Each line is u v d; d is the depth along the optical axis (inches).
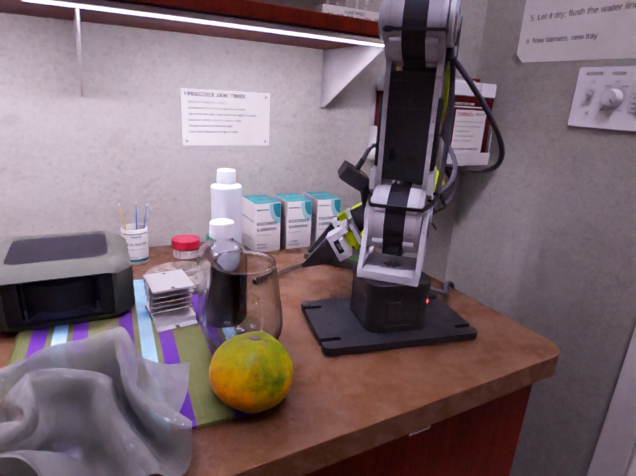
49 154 27.73
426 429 19.50
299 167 36.56
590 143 33.95
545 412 39.94
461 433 21.04
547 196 37.61
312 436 15.29
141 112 29.56
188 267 27.25
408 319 21.79
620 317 33.32
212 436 15.01
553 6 35.30
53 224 29.04
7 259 20.34
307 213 33.73
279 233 33.13
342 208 39.93
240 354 15.35
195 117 31.28
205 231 34.30
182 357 19.12
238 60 31.58
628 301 32.69
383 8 18.24
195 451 14.33
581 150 34.62
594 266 34.68
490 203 43.00
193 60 30.14
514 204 40.60
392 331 21.71
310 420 16.04
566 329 37.33
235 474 13.62
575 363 36.91
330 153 37.59
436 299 25.69
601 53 32.49
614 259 33.28
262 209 31.79
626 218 32.23
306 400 17.09
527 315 40.60
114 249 22.41
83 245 22.64
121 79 28.40
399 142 20.54
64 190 28.75
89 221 30.05
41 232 28.83
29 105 26.45
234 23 21.93
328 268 30.50
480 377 19.20
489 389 19.21
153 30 28.42
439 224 46.60
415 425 17.37
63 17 25.09
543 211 38.09
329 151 37.48
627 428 33.24
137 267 28.71
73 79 27.13
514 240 41.01
